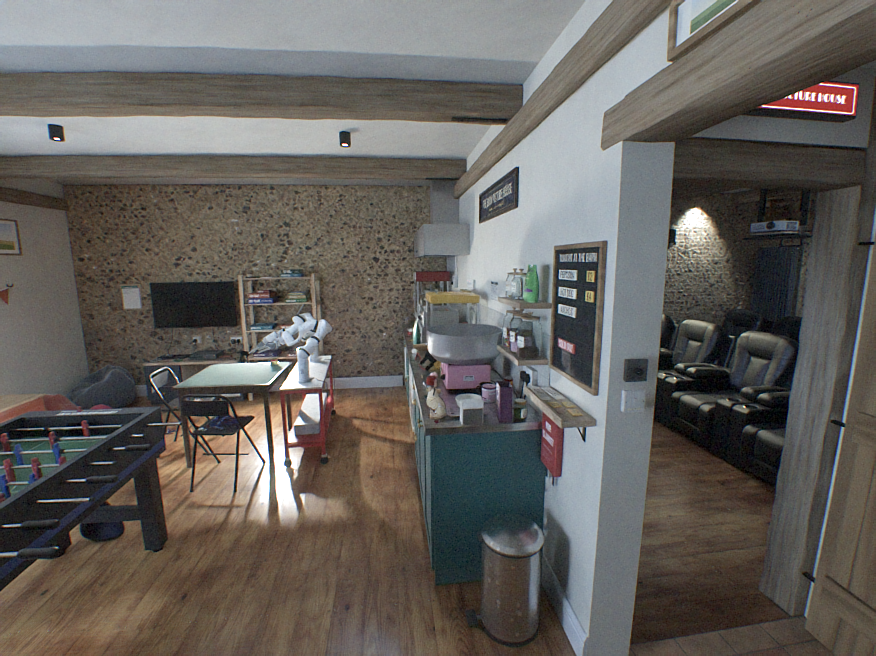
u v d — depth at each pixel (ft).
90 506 5.751
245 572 7.261
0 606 6.355
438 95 7.294
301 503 9.428
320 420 11.085
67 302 15.867
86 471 5.707
